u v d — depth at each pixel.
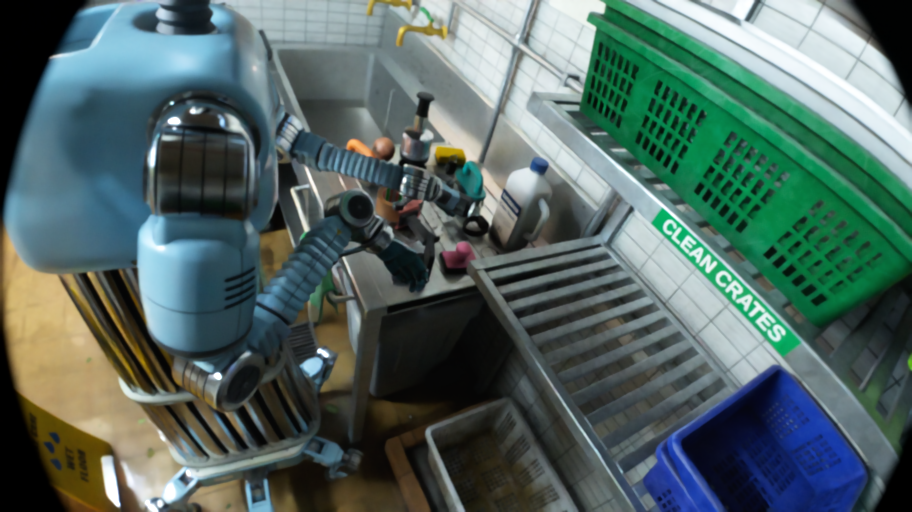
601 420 0.673
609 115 0.552
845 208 0.322
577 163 1.099
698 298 0.870
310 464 1.399
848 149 0.299
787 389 0.679
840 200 0.324
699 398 0.876
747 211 0.412
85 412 1.269
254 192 0.399
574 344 0.774
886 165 0.286
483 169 1.432
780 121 0.358
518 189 1.044
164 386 0.748
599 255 1.007
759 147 0.381
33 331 1.379
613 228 1.016
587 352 1.199
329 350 1.454
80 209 0.413
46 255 0.429
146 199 0.358
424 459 1.472
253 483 1.086
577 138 0.549
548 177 1.174
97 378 1.364
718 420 0.636
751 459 0.650
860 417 0.312
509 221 1.101
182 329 0.403
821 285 0.358
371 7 1.582
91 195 0.411
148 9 0.445
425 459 1.473
